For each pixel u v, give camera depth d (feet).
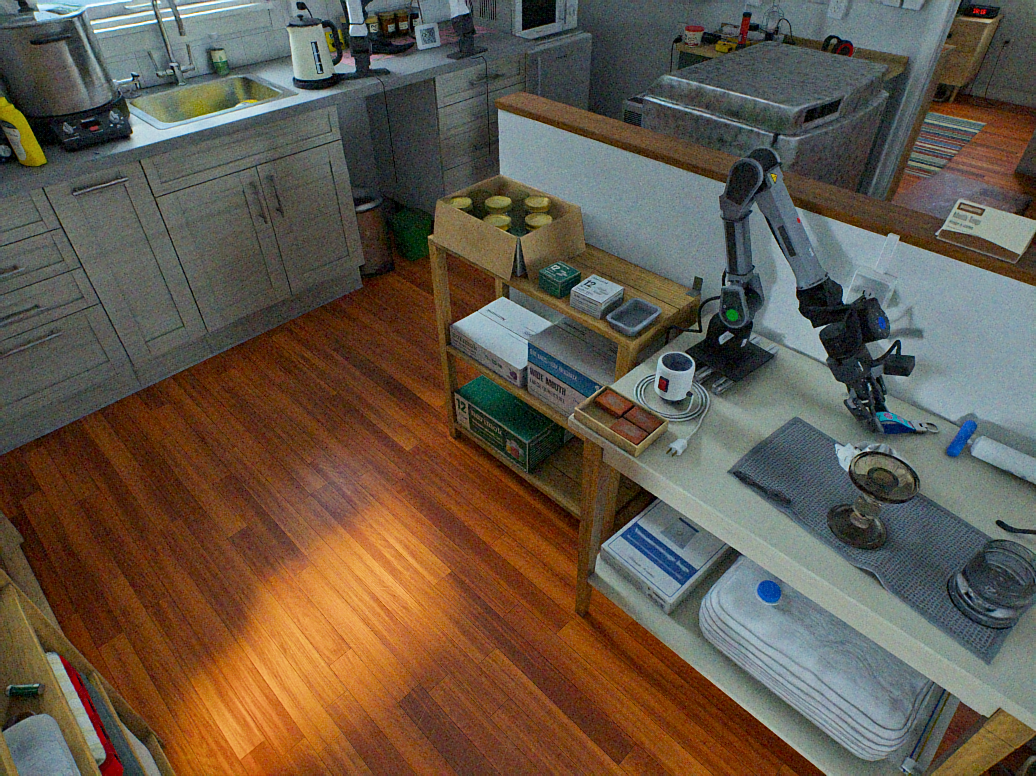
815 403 4.452
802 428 4.257
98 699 4.047
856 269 4.302
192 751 5.134
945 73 16.274
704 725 5.249
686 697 5.419
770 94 7.286
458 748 5.136
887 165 10.248
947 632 3.181
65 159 6.578
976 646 3.126
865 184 10.655
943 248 3.855
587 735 5.200
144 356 8.056
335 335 9.300
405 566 6.401
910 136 11.044
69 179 6.514
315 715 5.336
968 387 4.147
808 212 4.350
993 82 16.712
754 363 4.623
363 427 7.879
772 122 7.187
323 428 7.872
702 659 4.989
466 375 8.602
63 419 7.915
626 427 4.178
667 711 5.335
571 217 5.574
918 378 4.353
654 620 5.237
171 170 7.305
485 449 7.252
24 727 2.669
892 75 9.228
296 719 5.313
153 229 7.436
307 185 8.585
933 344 4.176
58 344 7.305
